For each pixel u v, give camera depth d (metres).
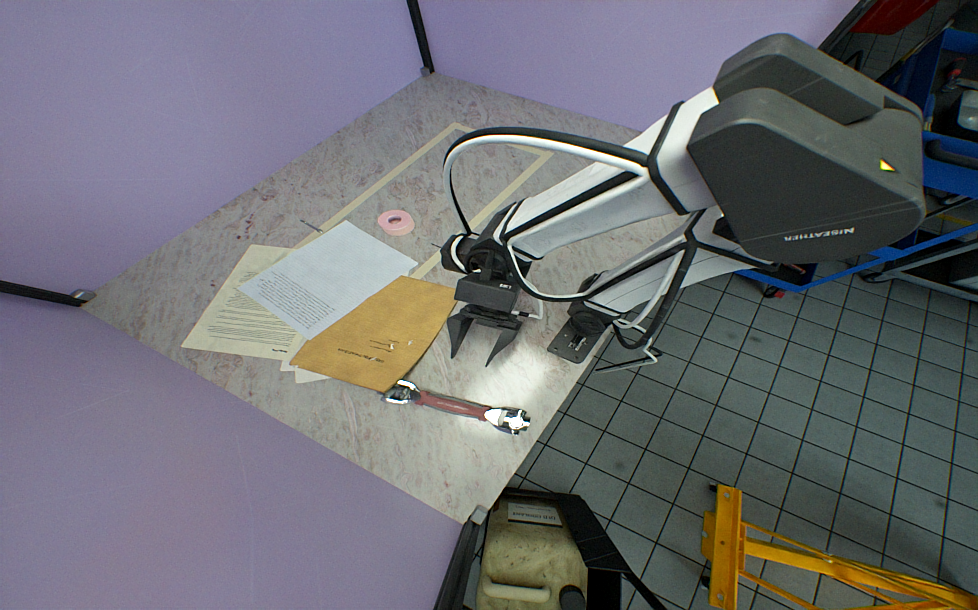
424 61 0.784
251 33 0.501
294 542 0.246
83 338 0.421
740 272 1.391
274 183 0.647
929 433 1.244
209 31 0.463
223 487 0.269
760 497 1.149
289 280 0.547
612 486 1.162
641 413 1.272
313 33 0.567
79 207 0.466
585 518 0.872
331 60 0.618
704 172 0.131
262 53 0.527
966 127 0.749
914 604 0.941
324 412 0.456
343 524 0.294
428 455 0.432
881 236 0.134
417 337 0.498
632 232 0.596
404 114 0.742
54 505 0.190
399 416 0.454
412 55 0.753
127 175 0.487
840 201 0.125
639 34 0.555
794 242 0.154
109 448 0.254
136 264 0.562
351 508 0.324
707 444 1.224
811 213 0.134
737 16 0.481
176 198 0.554
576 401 1.291
